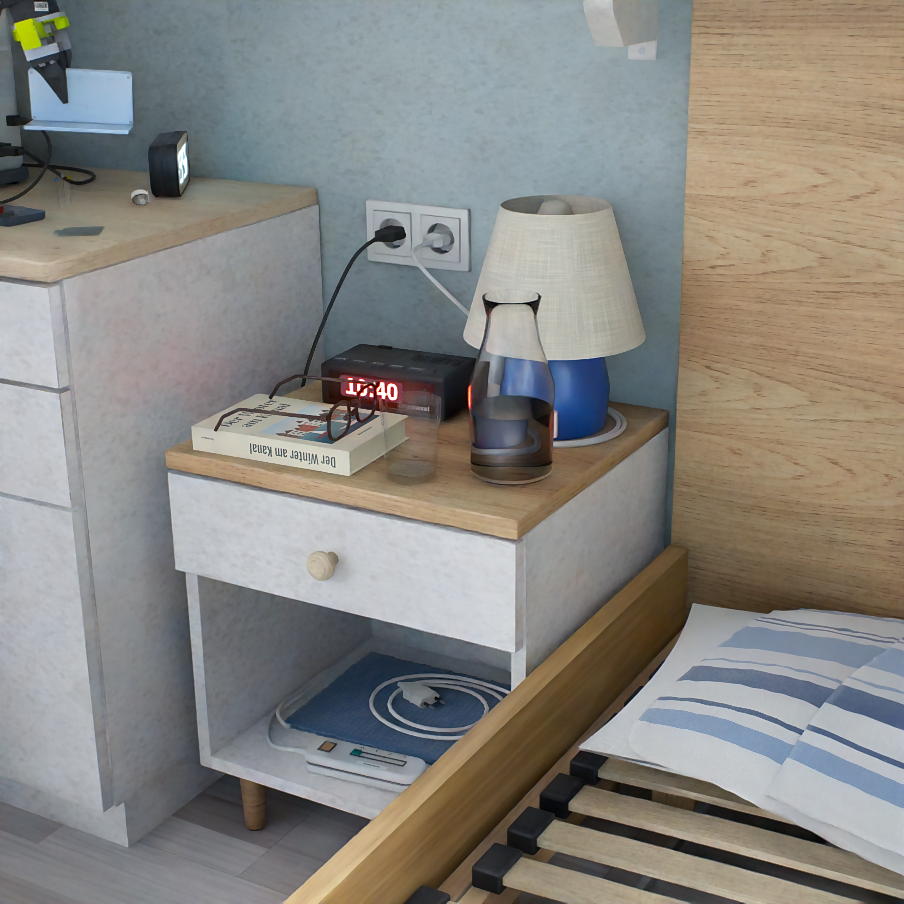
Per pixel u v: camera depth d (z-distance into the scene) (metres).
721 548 1.824
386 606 1.634
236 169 2.061
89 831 1.924
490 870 1.360
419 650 2.130
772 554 1.793
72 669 1.768
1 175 2.015
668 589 1.806
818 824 1.324
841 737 1.368
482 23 1.815
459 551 1.563
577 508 1.643
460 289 1.943
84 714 1.782
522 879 1.354
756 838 1.396
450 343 1.975
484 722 1.461
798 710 1.407
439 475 1.639
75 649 1.755
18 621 1.790
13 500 1.730
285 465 1.675
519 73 1.811
